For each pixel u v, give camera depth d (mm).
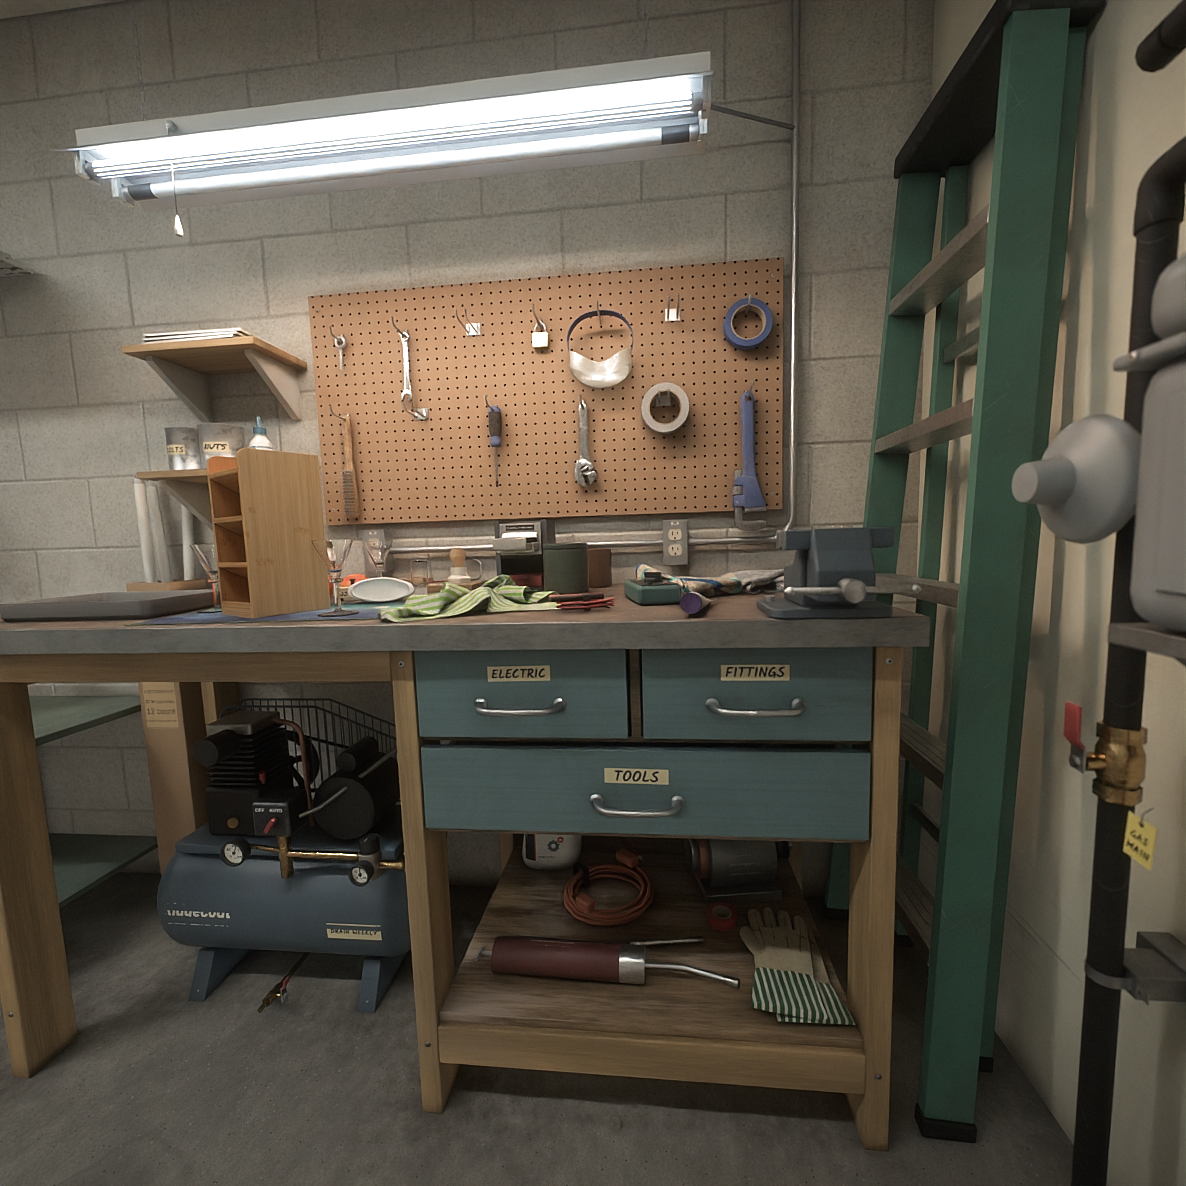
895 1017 1112
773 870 1189
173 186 1111
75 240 1496
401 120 1003
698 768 834
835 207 1292
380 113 967
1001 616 831
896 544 1240
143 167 1045
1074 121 808
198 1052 1082
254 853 1194
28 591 1628
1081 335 827
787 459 1364
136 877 1670
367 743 1254
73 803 1692
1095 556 809
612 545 1402
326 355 1435
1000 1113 925
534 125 967
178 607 1044
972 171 1096
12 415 1572
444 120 1006
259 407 1492
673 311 1331
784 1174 846
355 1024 1134
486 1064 930
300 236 1430
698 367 1341
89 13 1425
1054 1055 913
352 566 1513
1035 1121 910
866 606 762
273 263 1446
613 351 1358
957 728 848
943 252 949
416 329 1403
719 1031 890
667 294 1331
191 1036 1118
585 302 1353
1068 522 611
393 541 1493
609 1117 937
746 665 809
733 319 1321
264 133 1024
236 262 1456
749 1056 878
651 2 1286
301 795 1142
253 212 1437
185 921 1179
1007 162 793
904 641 751
